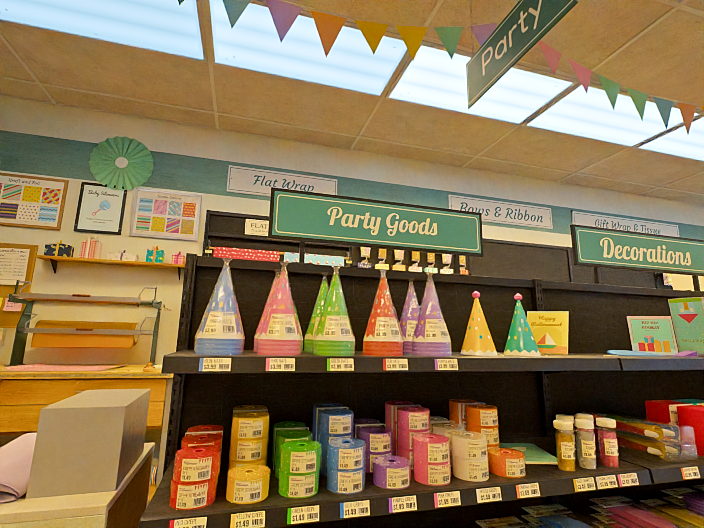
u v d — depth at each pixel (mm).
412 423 965
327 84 2681
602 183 4324
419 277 1288
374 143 3530
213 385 1067
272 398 1104
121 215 2980
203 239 3133
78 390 2229
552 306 1439
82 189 2937
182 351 934
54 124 2978
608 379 1450
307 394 1133
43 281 2769
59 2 2053
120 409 862
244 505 732
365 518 1115
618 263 1569
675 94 2741
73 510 753
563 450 967
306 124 3237
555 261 4005
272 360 823
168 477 865
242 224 3164
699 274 1691
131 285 2924
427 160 3849
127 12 2109
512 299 1395
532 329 1330
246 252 3036
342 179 3580
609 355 1190
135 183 3043
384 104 2934
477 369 953
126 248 2961
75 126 3017
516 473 908
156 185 3107
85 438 833
